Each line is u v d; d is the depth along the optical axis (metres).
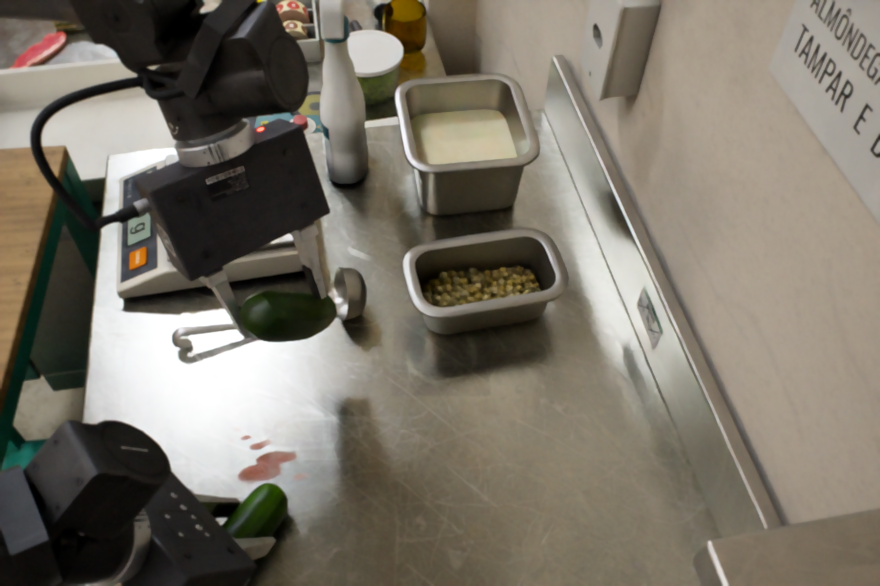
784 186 0.624
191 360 0.870
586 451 0.813
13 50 1.467
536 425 0.830
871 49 0.506
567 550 0.749
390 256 0.969
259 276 0.929
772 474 0.700
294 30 1.421
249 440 0.812
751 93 0.653
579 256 0.975
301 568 0.733
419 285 0.860
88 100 1.378
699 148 0.753
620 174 0.958
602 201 0.957
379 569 0.734
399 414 0.835
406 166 1.067
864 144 0.524
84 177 1.175
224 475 0.788
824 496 0.626
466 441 0.817
